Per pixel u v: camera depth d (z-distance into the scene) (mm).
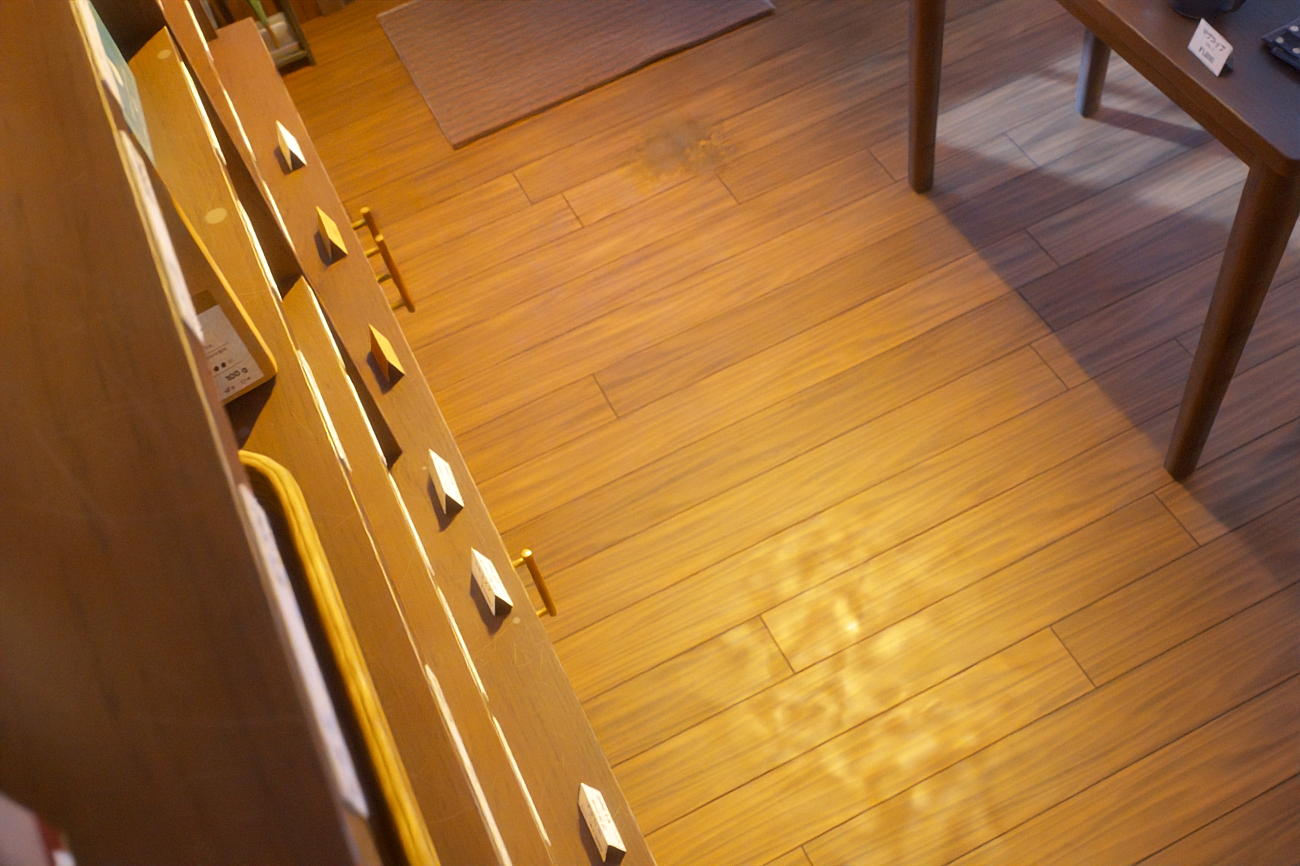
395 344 1535
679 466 2253
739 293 2458
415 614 973
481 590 1327
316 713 325
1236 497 2068
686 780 1932
